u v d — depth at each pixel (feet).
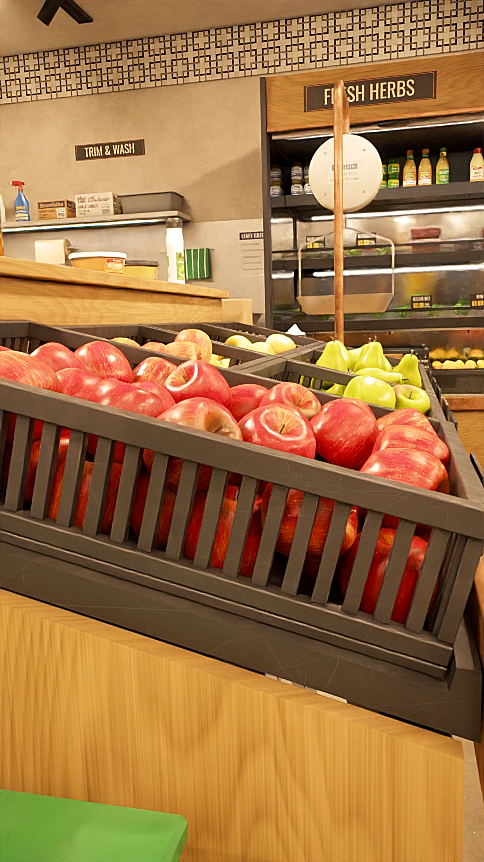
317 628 1.624
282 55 13.492
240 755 1.598
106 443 1.689
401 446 2.052
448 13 12.701
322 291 13.803
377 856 1.559
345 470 1.564
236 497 1.815
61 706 1.691
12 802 1.515
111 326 3.921
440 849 1.520
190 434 1.613
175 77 14.043
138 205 13.909
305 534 1.609
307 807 1.580
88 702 1.671
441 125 10.963
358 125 10.698
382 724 1.533
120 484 1.699
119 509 1.712
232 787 1.617
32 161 15.106
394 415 2.427
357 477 1.538
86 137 14.731
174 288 5.364
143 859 1.343
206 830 1.654
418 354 12.306
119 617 1.686
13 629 1.686
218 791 1.628
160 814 1.463
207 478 1.716
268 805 1.603
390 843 1.546
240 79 13.790
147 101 14.297
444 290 13.261
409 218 13.186
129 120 14.452
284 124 10.788
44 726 1.713
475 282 13.107
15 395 1.703
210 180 14.272
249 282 14.433
